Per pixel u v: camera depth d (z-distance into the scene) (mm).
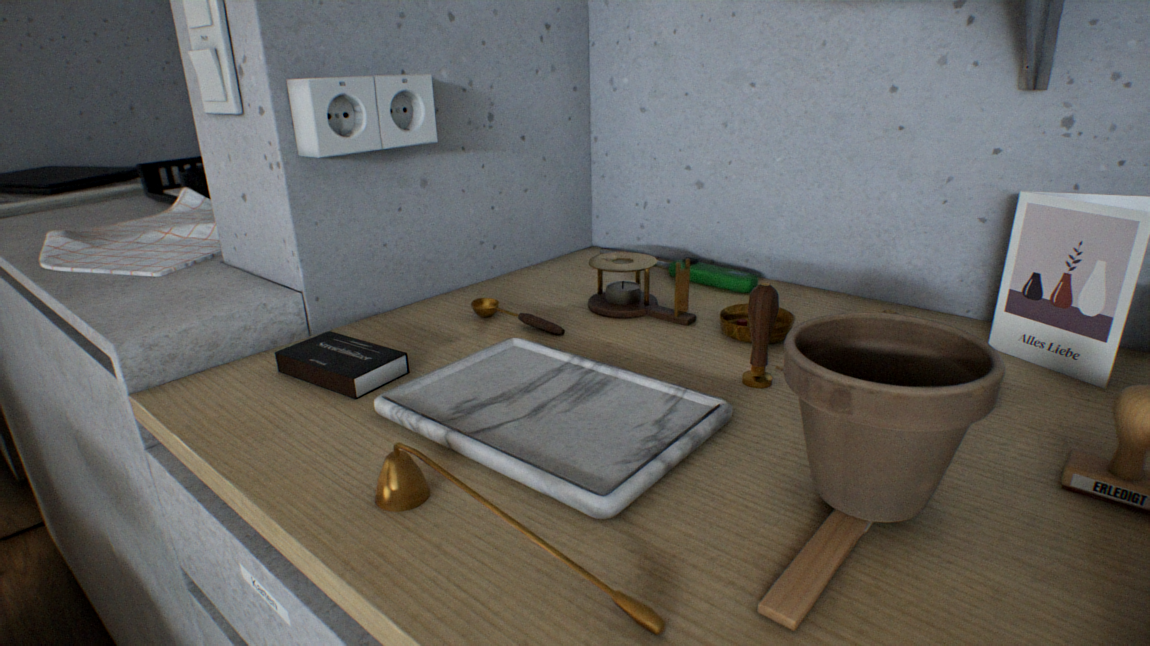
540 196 929
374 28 690
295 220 674
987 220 674
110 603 1221
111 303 681
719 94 828
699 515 411
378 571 373
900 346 422
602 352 650
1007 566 360
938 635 318
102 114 1639
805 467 456
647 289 736
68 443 955
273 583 455
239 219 754
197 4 644
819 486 404
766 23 764
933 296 730
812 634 322
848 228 771
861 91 718
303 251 688
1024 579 350
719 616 335
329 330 726
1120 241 518
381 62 705
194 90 737
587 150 980
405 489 422
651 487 440
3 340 1152
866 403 338
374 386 585
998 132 645
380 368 588
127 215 1134
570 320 733
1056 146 617
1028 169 638
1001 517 399
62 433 968
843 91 730
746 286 793
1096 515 396
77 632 1525
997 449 469
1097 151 598
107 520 914
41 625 1545
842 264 788
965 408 331
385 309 780
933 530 390
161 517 649
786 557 374
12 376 1221
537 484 434
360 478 459
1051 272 570
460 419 513
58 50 1543
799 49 748
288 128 648
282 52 627
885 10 679
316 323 718
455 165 809
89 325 622
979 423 503
